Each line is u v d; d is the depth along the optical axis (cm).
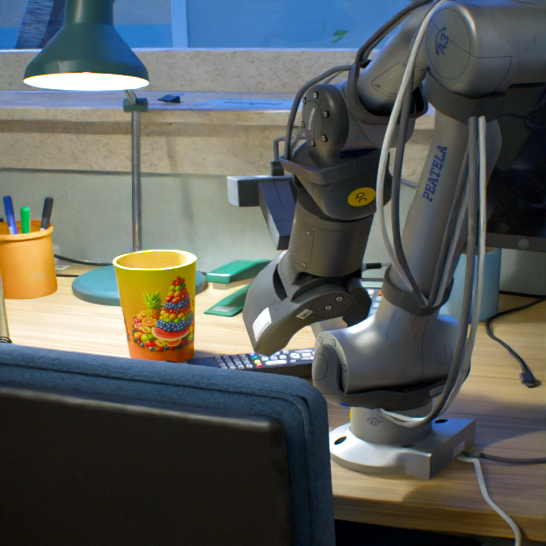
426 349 95.0
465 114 75.5
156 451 82.3
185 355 124.4
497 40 71.5
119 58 121.6
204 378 82.1
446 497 92.2
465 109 75.2
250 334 114.5
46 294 148.7
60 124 157.5
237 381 81.3
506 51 71.9
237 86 160.1
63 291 150.6
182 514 84.3
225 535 83.8
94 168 158.3
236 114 145.6
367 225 103.3
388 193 99.6
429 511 91.1
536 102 126.0
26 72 123.1
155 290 119.9
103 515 87.2
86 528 88.5
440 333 95.9
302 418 80.5
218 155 152.2
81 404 82.9
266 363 117.8
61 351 87.4
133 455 83.3
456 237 82.8
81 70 119.6
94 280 148.6
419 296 86.7
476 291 75.7
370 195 98.8
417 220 85.5
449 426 100.1
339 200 98.3
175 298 120.9
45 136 158.9
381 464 96.5
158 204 158.9
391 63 85.7
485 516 89.8
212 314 139.7
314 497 83.1
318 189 98.2
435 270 85.5
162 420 80.8
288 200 112.9
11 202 150.2
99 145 156.9
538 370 119.2
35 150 160.1
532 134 127.1
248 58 158.2
